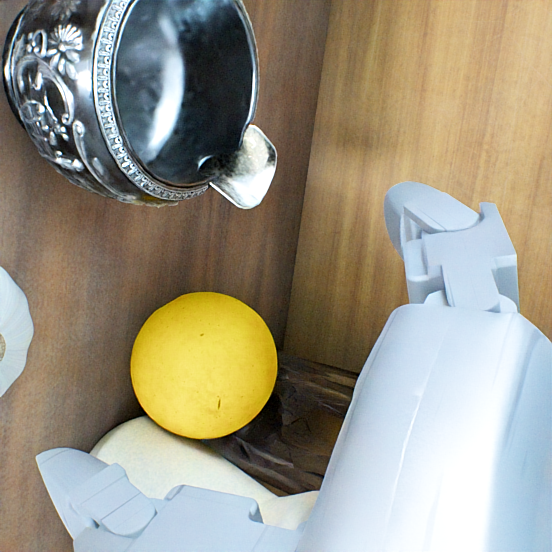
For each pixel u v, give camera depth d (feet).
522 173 1.299
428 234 0.670
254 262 1.460
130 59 1.033
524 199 1.299
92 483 0.576
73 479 0.592
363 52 1.465
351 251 1.504
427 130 1.396
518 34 1.290
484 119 1.332
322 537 0.411
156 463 1.113
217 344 1.087
